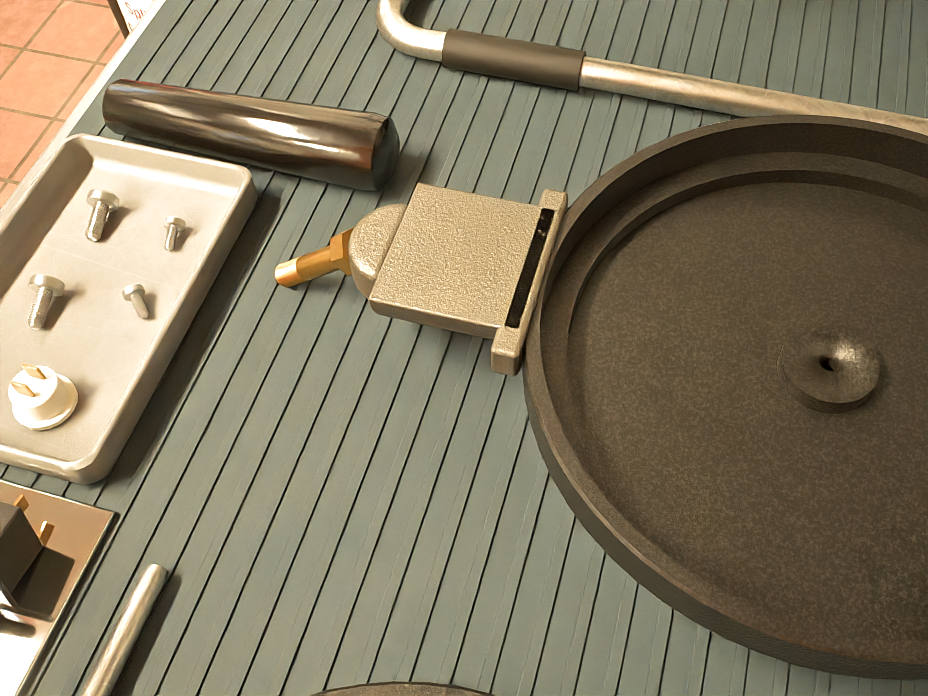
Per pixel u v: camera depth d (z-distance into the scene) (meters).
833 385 0.303
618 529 0.263
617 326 0.326
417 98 0.417
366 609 0.293
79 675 0.284
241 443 0.326
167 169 0.388
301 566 0.302
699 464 0.296
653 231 0.349
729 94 0.395
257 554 0.304
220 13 0.454
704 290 0.333
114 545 0.307
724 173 0.355
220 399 0.336
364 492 0.315
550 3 0.452
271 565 0.302
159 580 0.293
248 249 0.374
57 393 0.322
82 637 0.291
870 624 0.260
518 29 0.442
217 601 0.296
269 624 0.292
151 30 0.449
